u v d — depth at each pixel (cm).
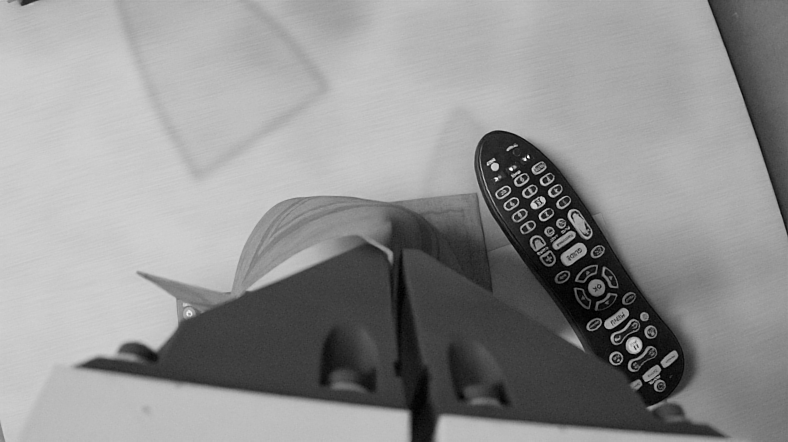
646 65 47.0
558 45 46.7
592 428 7.9
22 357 42.4
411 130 45.5
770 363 45.2
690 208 46.0
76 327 42.8
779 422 44.8
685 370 44.8
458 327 10.3
